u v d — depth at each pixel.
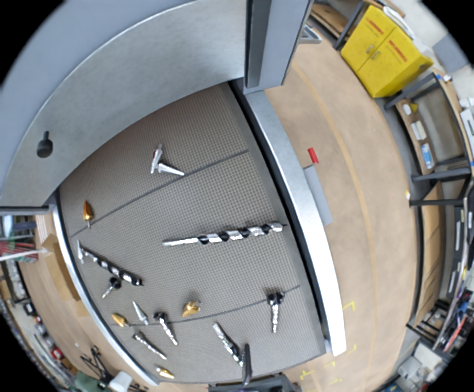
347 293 1.187
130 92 0.186
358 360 1.145
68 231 0.343
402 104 1.052
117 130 0.252
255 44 0.183
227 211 0.348
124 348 0.336
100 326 0.320
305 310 0.341
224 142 0.353
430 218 1.013
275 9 0.122
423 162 1.032
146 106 0.239
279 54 0.230
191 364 0.332
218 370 0.332
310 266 0.362
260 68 0.247
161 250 0.345
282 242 0.347
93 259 0.322
